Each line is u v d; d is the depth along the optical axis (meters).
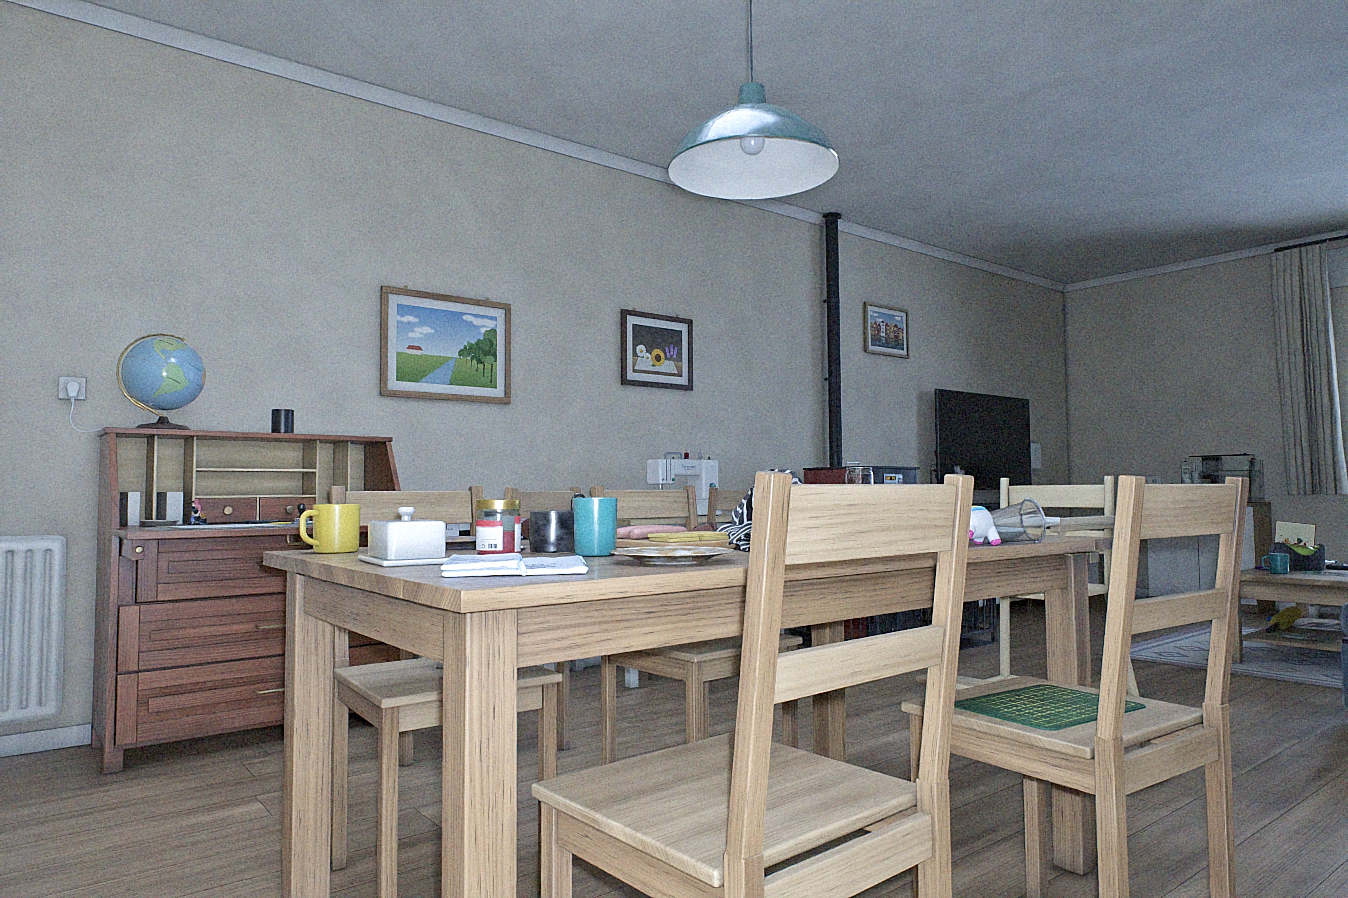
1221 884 1.507
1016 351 6.942
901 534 1.040
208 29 3.263
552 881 1.162
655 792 1.154
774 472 0.892
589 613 1.164
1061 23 3.264
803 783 1.186
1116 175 4.849
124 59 3.181
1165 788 2.486
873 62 3.550
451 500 2.239
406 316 3.790
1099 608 6.253
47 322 3.000
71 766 2.761
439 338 3.881
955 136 4.299
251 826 2.249
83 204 3.082
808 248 5.457
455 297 3.926
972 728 1.513
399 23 3.231
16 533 2.920
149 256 3.201
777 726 3.172
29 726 2.917
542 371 4.217
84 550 3.036
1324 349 5.845
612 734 2.413
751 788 0.894
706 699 2.647
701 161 2.049
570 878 1.178
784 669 0.921
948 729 1.133
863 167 4.702
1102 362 7.185
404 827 2.235
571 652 1.144
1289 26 3.296
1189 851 2.053
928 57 3.513
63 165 3.050
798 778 1.207
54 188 3.031
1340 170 4.797
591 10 3.153
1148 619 1.363
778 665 0.914
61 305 3.027
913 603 1.605
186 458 3.175
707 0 3.094
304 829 1.599
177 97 3.284
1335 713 3.298
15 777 2.656
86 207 3.087
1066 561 1.967
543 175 4.273
